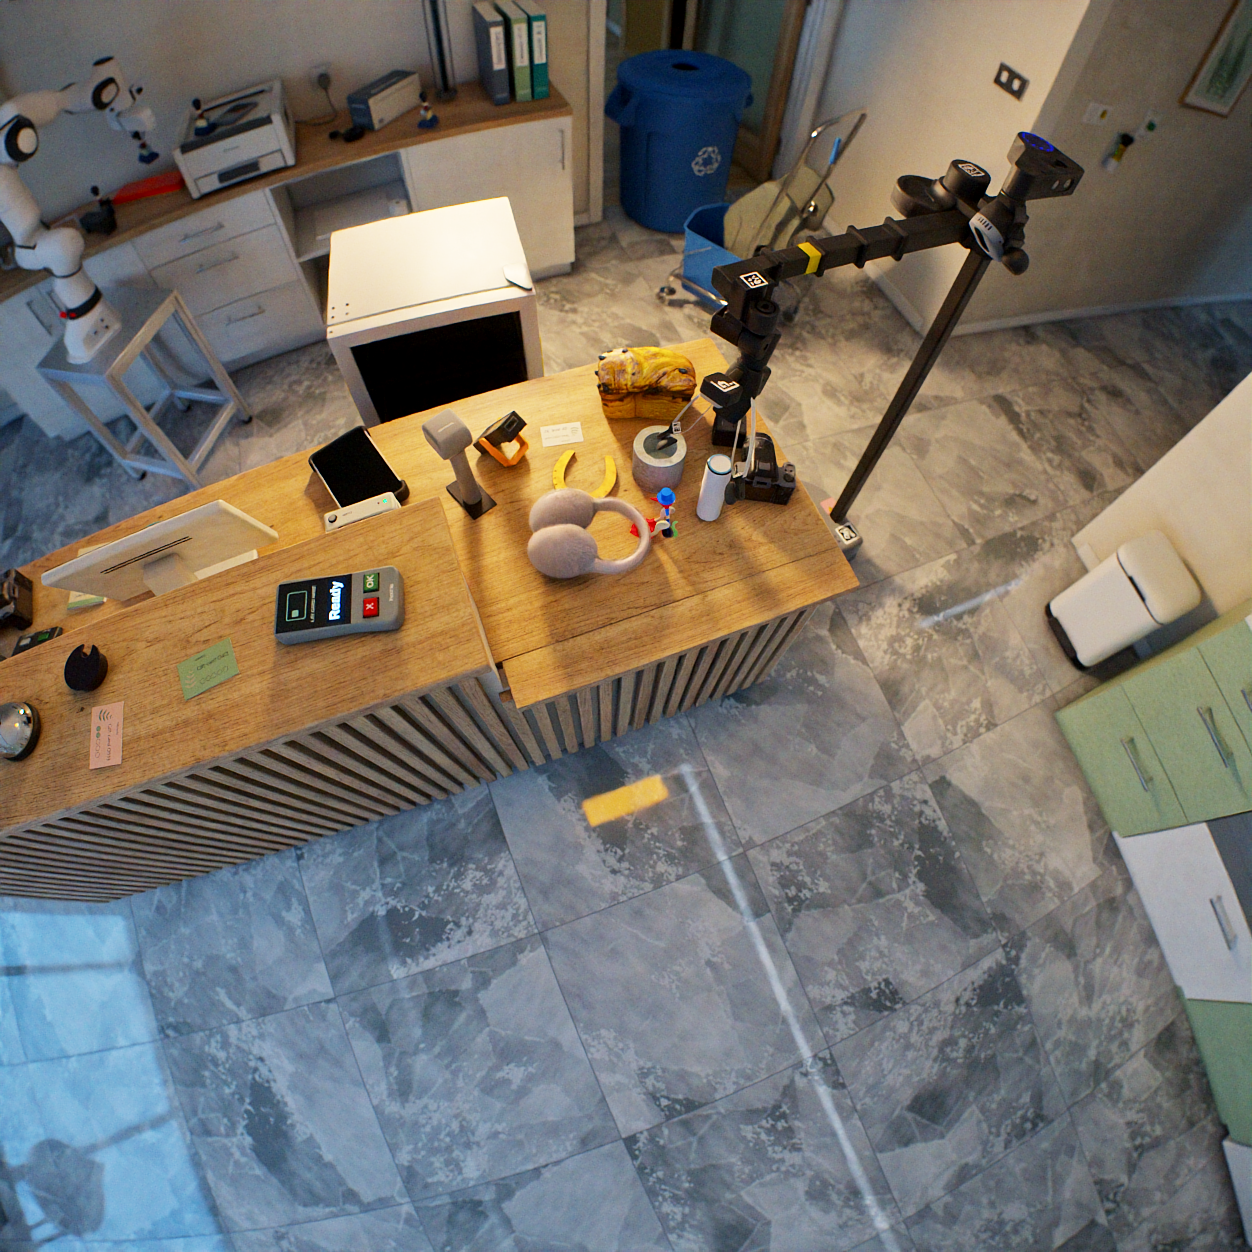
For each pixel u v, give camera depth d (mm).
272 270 1969
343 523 1061
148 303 1595
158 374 2005
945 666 1954
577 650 1124
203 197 1617
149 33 1292
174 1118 1246
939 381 2488
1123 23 1268
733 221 2040
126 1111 1226
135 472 2029
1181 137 1774
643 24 3319
